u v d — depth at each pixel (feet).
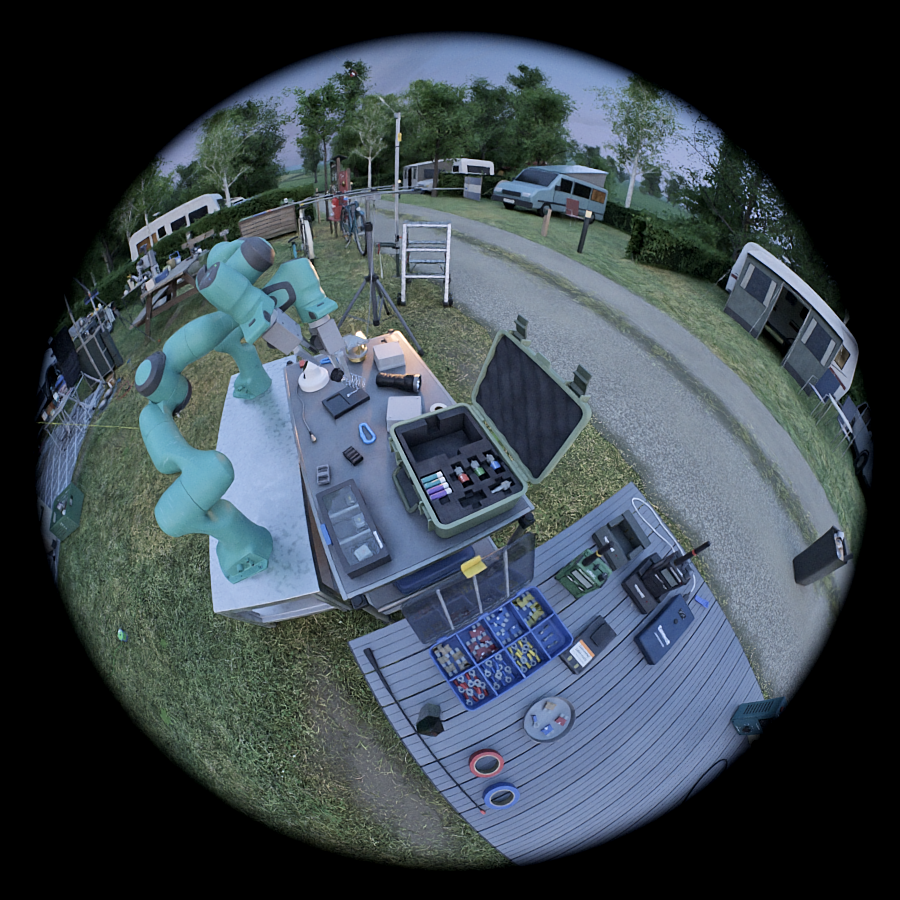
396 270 9.788
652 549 1.746
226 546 2.109
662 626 1.335
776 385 9.272
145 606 2.656
